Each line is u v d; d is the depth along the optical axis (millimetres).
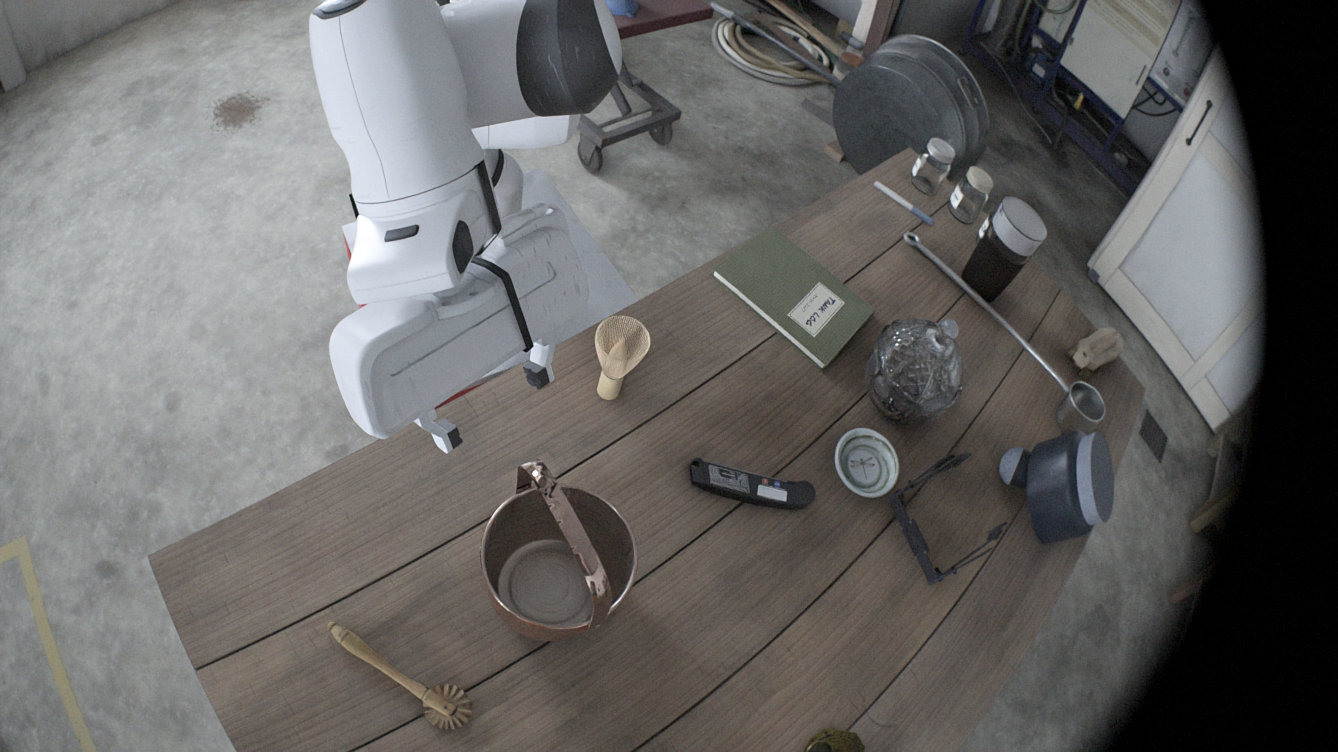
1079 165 2937
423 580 645
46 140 2410
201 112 2521
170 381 1715
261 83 2660
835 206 1058
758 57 2902
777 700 572
